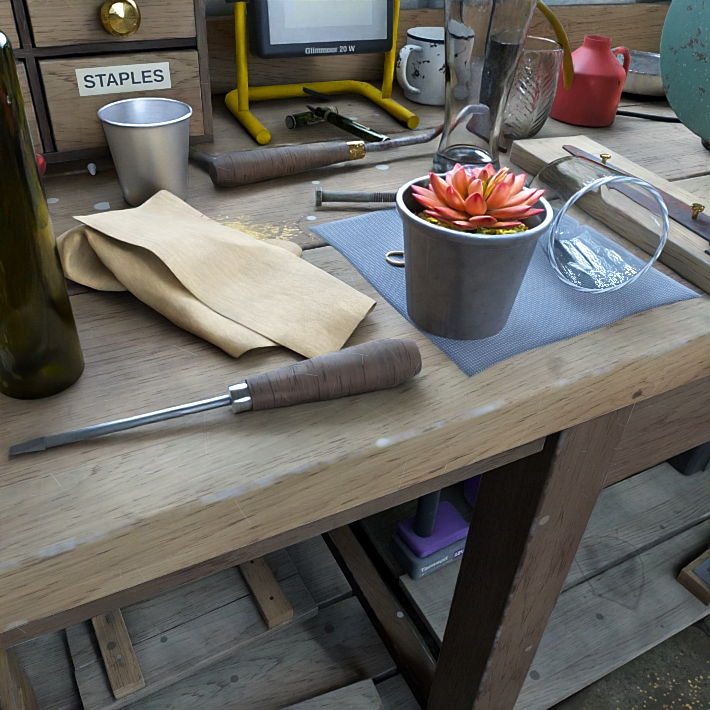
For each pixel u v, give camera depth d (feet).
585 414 1.412
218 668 3.049
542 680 3.073
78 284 1.514
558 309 1.521
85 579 0.997
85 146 2.084
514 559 1.964
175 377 1.262
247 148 2.275
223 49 2.677
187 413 1.149
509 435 1.319
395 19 2.456
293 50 2.288
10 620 0.972
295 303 1.401
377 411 1.212
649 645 3.243
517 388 1.285
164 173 1.777
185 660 3.004
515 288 1.353
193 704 2.910
